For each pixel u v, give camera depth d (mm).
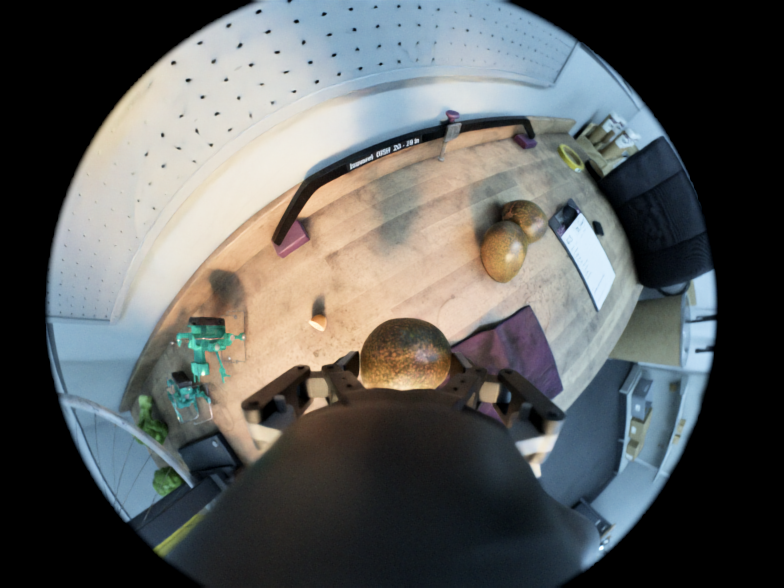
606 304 267
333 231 309
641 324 608
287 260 310
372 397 69
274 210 250
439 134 214
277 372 297
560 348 271
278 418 71
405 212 304
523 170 300
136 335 213
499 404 96
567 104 175
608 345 259
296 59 65
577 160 285
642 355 583
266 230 278
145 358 263
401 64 105
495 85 155
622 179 167
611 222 276
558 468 988
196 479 232
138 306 181
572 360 267
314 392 112
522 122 213
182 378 260
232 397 299
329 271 304
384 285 297
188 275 247
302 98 113
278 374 297
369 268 301
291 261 309
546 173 296
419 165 310
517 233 210
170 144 65
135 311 180
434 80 145
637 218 189
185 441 299
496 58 87
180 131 63
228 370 303
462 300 289
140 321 205
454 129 205
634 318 693
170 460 182
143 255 127
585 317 271
